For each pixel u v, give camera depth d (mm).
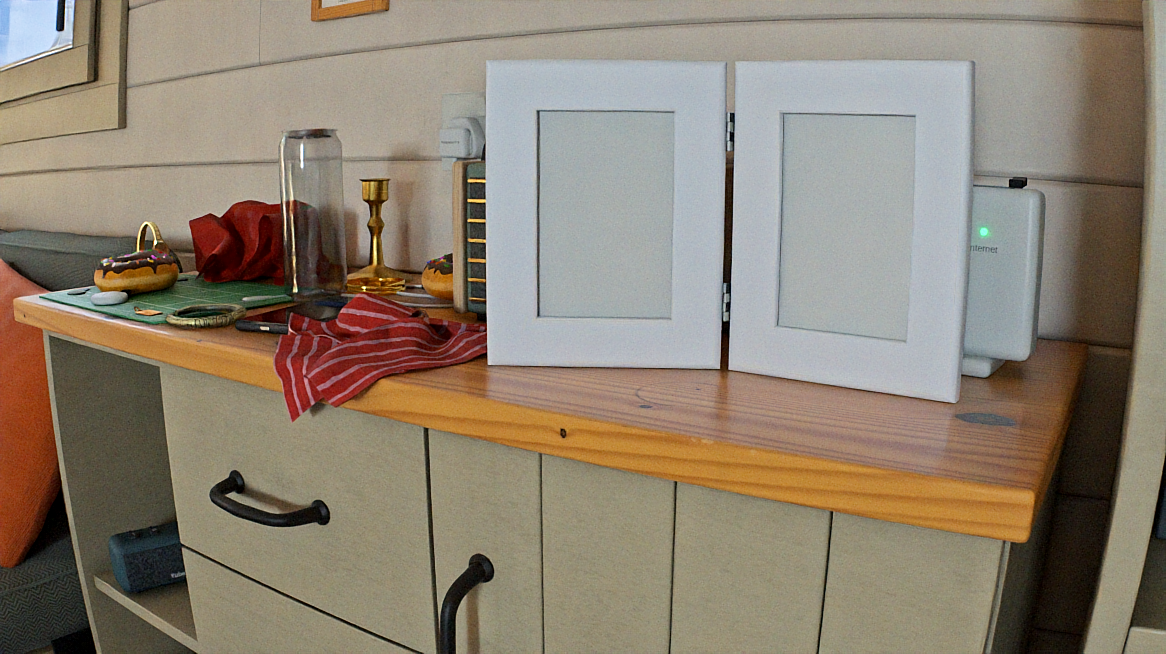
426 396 608
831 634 495
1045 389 605
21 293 1207
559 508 582
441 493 634
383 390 629
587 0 982
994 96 778
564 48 1006
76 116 1570
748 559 516
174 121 1414
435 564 649
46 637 1060
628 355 665
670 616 552
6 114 1767
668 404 575
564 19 1001
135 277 959
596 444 542
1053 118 753
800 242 625
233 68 1318
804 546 497
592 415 550
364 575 693
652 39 949
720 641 534
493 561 618
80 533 1035
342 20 1179
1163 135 335
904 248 584
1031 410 554
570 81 633
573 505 575
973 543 446
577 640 591
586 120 645
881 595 476
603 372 657
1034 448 479
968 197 550
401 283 1007
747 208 635
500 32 1049
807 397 592
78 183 1624
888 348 591
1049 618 810
